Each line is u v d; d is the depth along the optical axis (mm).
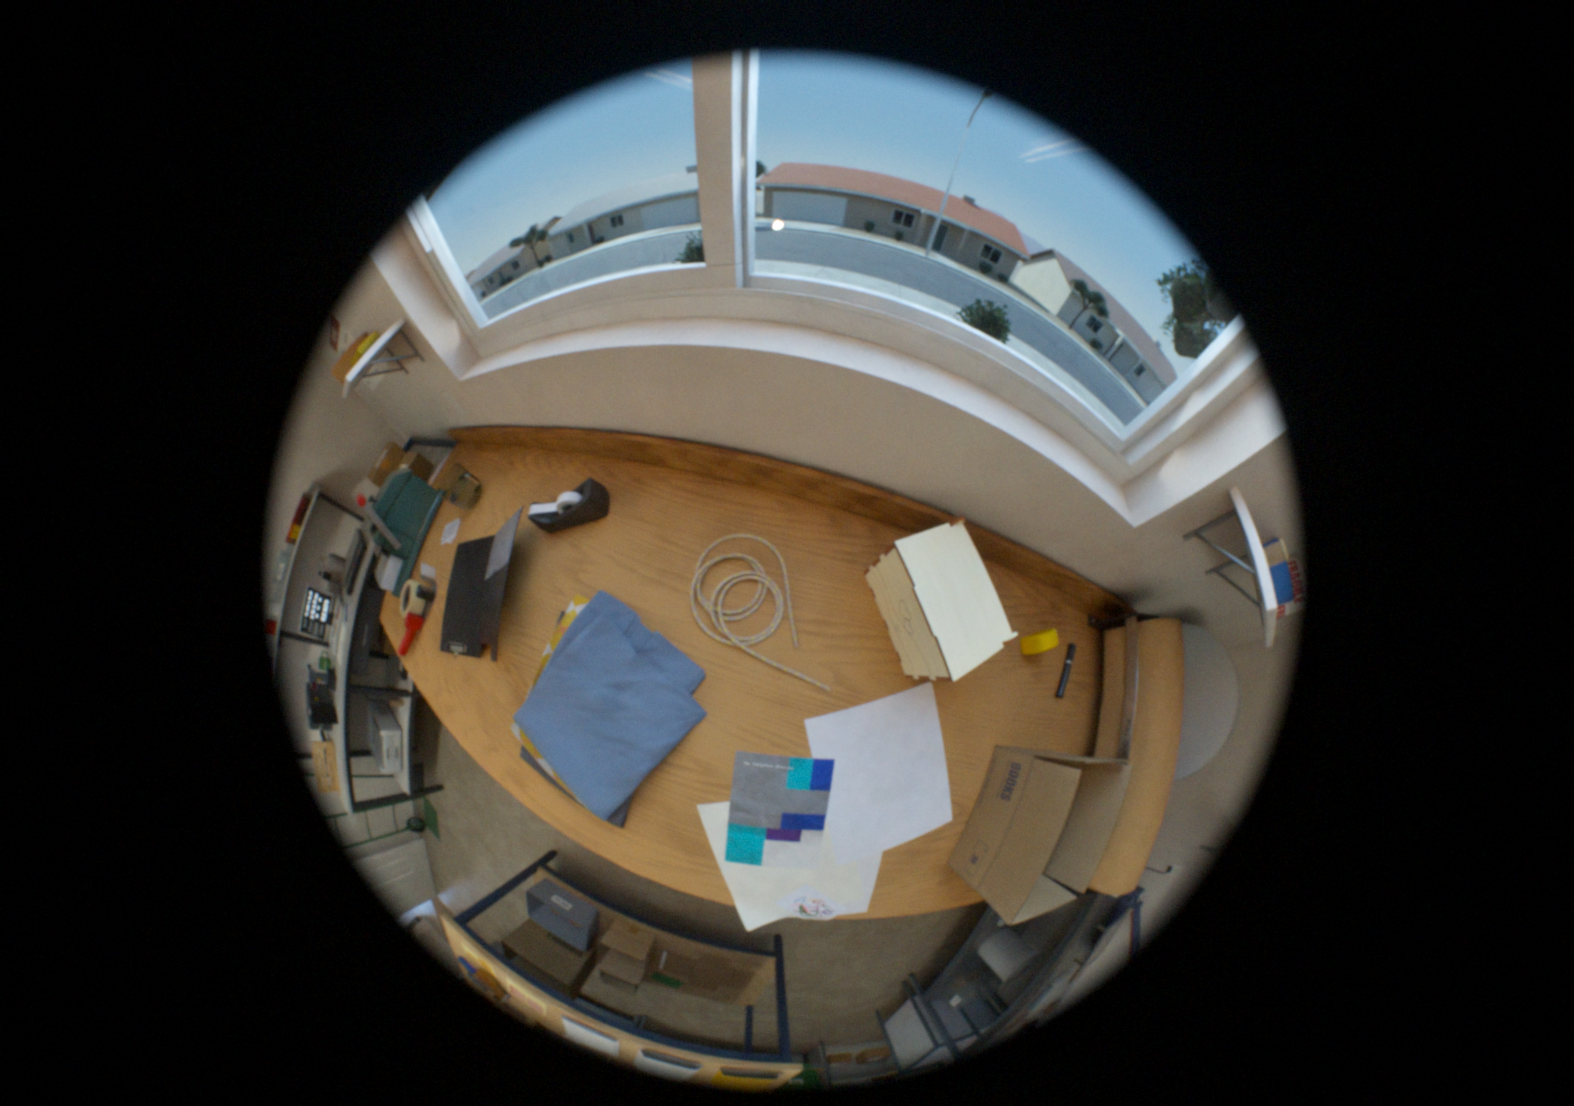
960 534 338
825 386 290
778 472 431
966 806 320
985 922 487
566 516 412
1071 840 177
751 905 251
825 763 349
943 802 325
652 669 364
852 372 261
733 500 477
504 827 732
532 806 269
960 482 359
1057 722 365
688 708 352
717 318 292
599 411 405
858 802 328
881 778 342
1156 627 248
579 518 428
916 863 284
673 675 368
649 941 474
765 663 395
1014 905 113
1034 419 272
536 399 377
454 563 399
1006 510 368
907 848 297
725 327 281
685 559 439
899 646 393
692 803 318
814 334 281
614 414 410
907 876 275
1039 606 445
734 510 471
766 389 315
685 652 393
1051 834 150
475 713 308
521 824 778
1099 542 311
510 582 403
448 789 695
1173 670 185
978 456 302
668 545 445
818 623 418
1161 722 170
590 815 287
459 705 304
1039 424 269
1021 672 401
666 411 388
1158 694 199
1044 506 319
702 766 339
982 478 333
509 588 399
